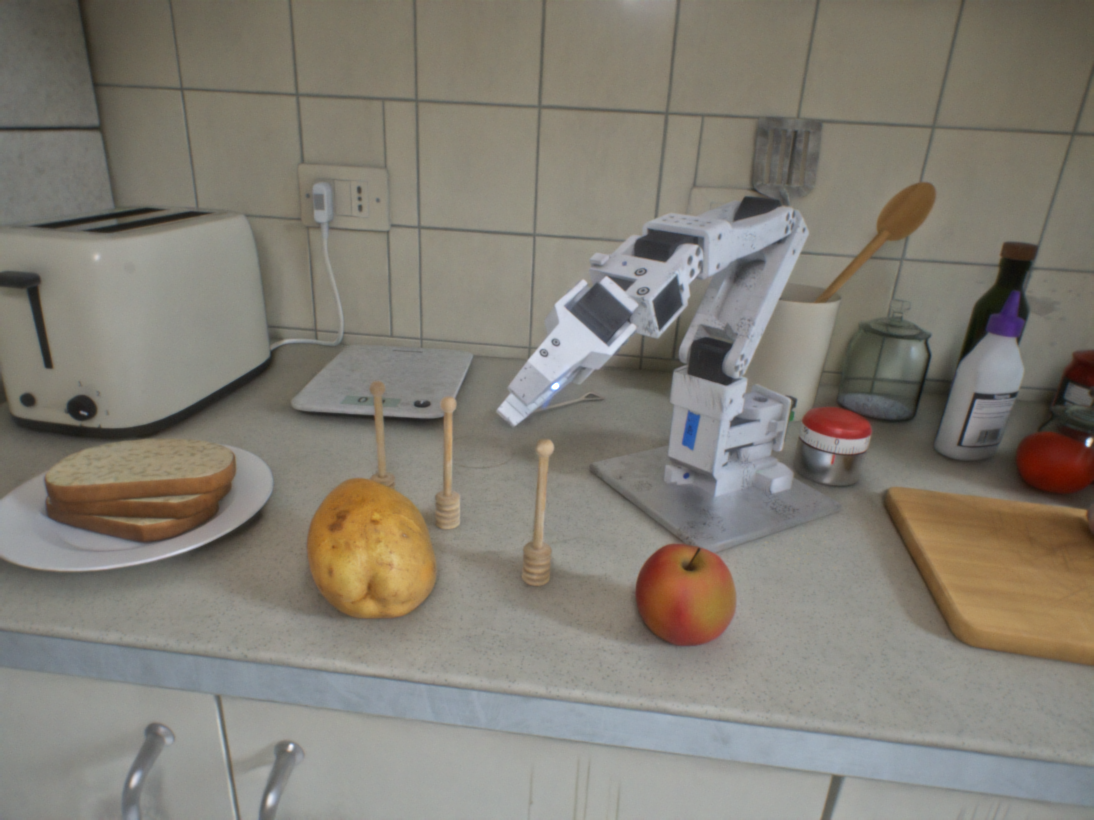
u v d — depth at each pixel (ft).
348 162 2.952
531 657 1.419
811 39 2.600
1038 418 2.794
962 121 2.639
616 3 2.625
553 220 2.945
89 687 1.564
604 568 1.714
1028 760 1.267
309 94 2.873
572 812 1.536
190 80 2.903
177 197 3.092
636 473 2.127
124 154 3.048
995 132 2.641
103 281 2.037
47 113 2.637
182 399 2.332
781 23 2.588
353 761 1.555
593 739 1.366
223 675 1.416
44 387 2.157
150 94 2.942
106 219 2.470
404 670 1.371
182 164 3.036
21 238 2.033
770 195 2.733
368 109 2.865
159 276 2.176
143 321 2.142
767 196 2.736
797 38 2.600
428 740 1.505
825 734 1.298
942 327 2.925
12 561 1.529
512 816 1.562
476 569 1.685
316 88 2.858
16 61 2.486
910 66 2.592
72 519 1.720
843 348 3.004
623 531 1.873
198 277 2.352
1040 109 2.595
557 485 2.091
